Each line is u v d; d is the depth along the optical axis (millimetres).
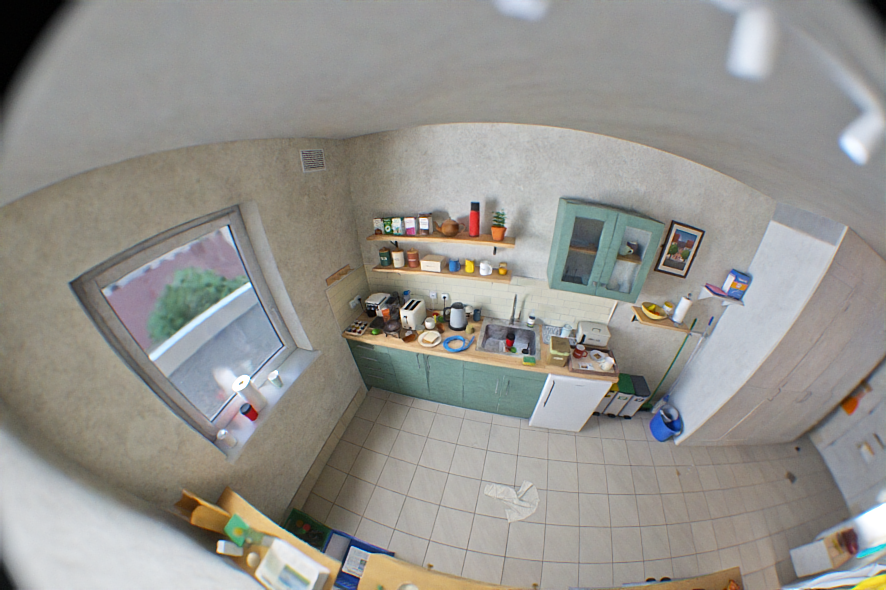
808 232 642
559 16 218
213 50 142
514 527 1511
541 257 1788
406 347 1896
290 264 1322
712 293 1386
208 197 677
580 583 1108
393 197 1720
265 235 1078
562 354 1653
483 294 2112
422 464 1949
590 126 998
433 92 701
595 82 468
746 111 257
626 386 2098
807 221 633
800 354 907
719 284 1440
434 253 1972
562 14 210
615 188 1321
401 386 2351
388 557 868
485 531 1493
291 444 1452
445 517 1580
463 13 238
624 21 182
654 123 656
